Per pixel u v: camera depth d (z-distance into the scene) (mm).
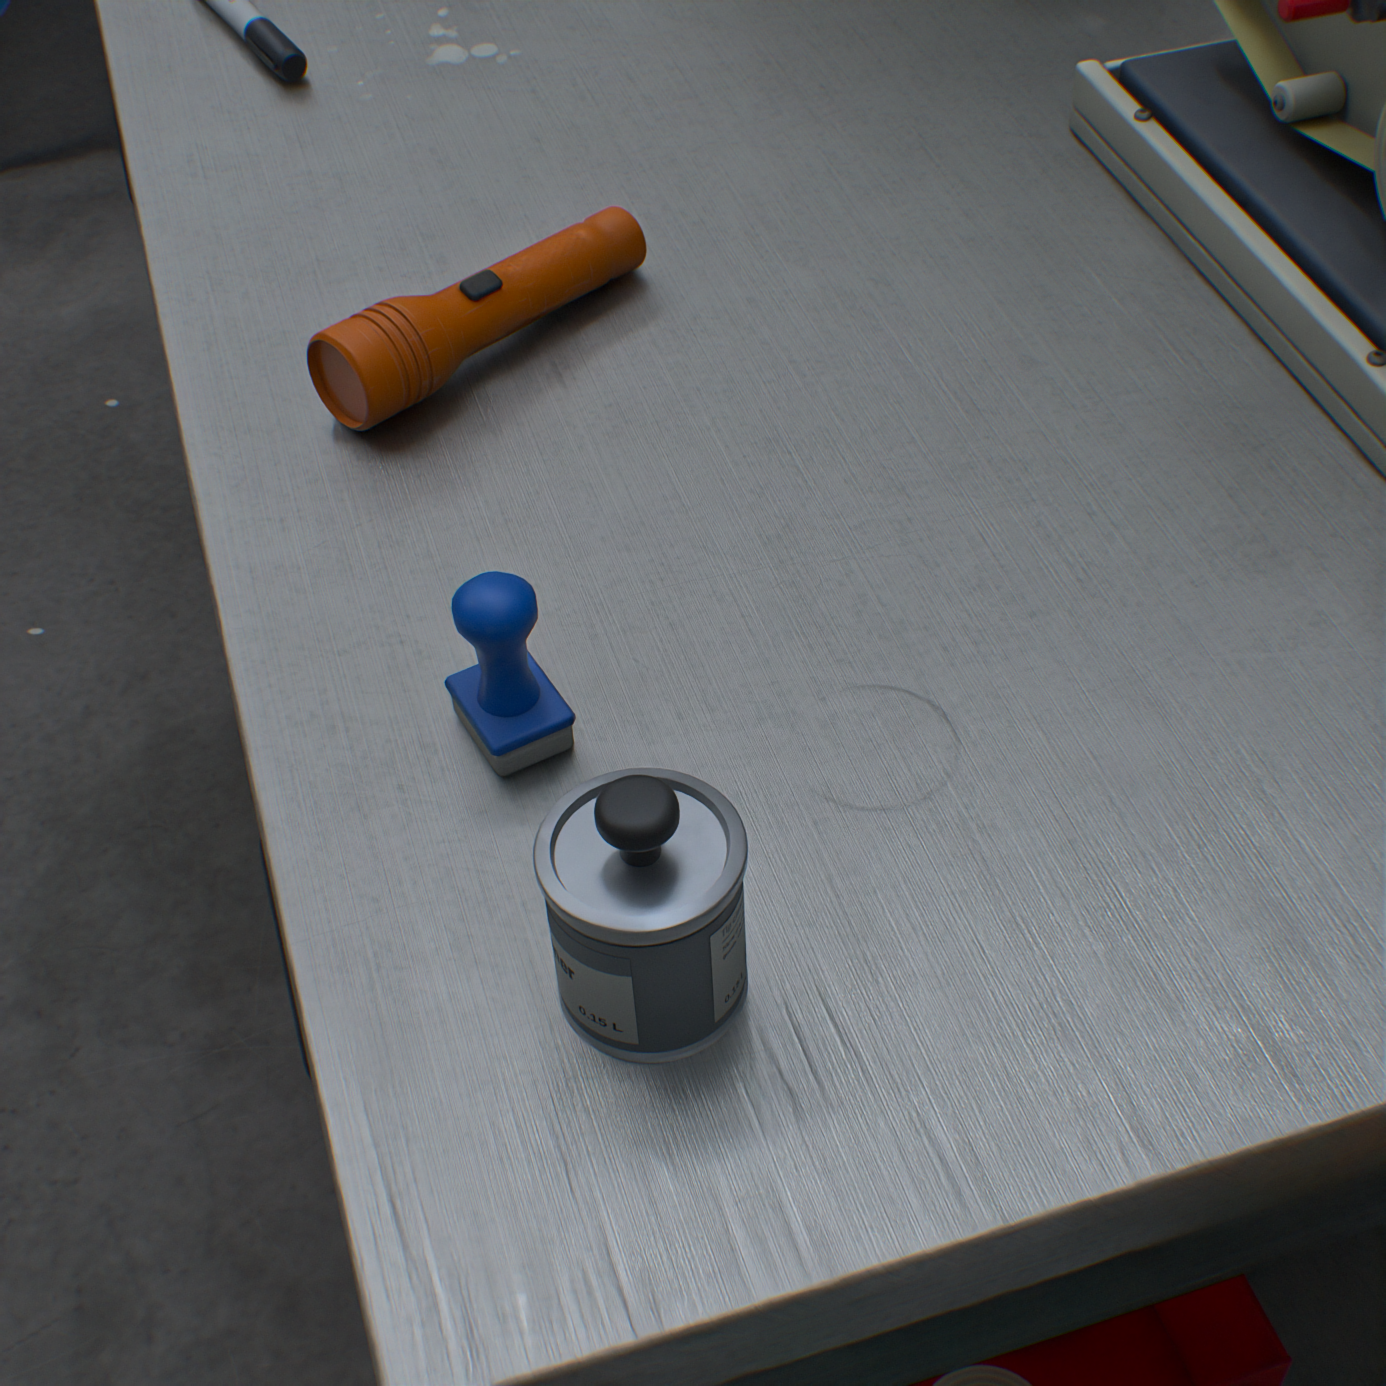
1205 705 667
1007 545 728
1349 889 609
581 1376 515
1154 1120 555
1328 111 829
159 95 1001
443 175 931
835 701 676
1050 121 943
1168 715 665
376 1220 543
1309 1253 1208
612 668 692
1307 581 708
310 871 632
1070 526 734
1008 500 746
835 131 944
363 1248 537
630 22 1033
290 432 795
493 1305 524
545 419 794
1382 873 613
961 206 893
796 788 649
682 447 777
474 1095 570
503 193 917
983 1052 573
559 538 742
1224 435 769
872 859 626
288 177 936
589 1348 514
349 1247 539
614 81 988
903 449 771
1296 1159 573
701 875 541
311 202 919
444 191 921
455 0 1060
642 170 926
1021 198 895
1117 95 888
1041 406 786
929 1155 550
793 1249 532
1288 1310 1182
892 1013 584
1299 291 775
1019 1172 545
